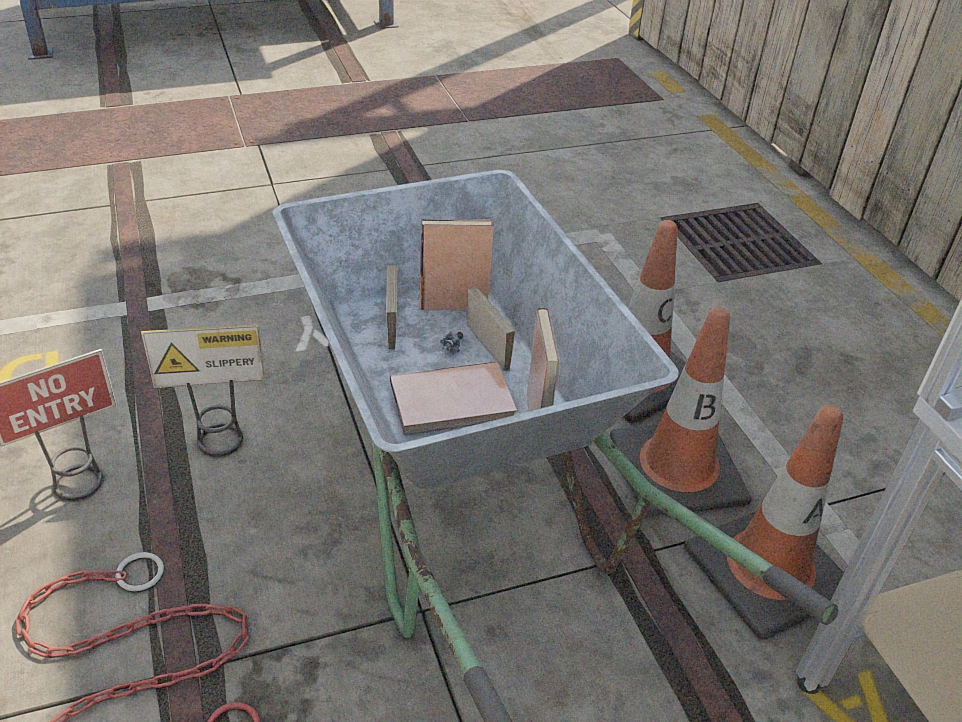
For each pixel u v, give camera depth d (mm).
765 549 2009
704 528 1676
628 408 1788
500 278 2251
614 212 3294
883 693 1909
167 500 2204
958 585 1833
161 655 1897
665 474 2279
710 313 2045
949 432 1384
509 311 2207
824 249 3180
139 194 3234
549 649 1954
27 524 2133
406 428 1903
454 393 1969
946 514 2290
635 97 4017
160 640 1925
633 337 1831
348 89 3940
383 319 2186
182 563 2072
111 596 1999
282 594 2025
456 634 1452
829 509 2284
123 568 2055
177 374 2205
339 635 1955
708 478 2296
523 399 2003
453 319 2199
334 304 2201
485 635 1972
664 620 2018
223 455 2327
